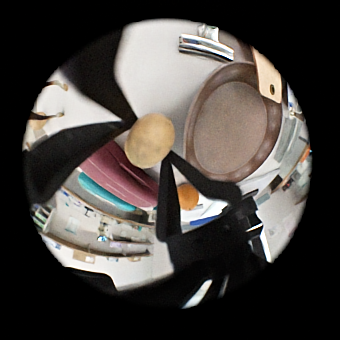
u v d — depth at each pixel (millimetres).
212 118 65
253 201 173
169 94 56
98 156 59
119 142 90
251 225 135
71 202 578
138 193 95
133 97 57
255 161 88
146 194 103
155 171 125
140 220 1613
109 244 752
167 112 69
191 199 108
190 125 62
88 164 59
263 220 534
